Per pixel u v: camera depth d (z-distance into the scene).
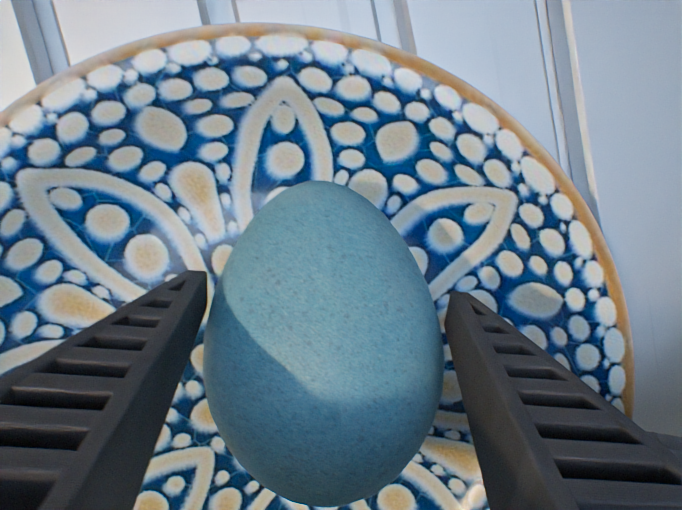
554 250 0.142
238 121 0.140
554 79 0.176
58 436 0.072
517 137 0.134
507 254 0.153
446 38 0.159
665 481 0.077
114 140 0.133
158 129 0.136
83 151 0.131
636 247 0.173
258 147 0.148
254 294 0.110
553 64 0.175
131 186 0.145
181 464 0.161
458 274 0.162
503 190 0.140
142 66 0.123
